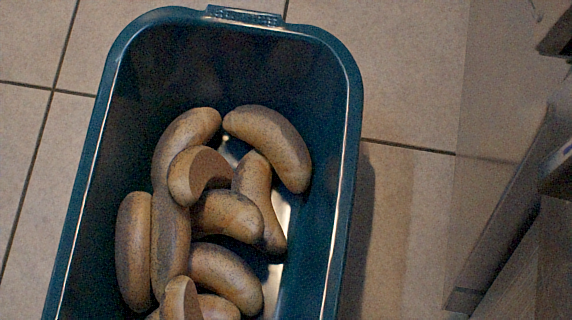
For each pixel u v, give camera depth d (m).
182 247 1.141
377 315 1.202
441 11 1.375
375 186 1.270
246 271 1.183
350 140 1.122
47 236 1.242
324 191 1.176
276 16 1.166
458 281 1.020
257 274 1.220
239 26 1.167
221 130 1.297
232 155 1.285
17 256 1.232
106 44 1.354
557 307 0.538
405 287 1.216
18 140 1.295
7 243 1.239
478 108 1.035
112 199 1.167
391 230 1.246
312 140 1.258
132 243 1.140
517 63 0.818
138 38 1.170
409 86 1.328
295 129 1.231
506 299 0.883
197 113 1.252
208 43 1.195
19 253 1.233
